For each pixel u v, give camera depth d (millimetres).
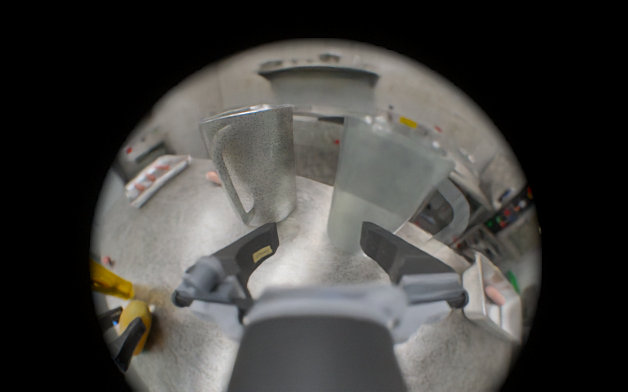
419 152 736
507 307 180
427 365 151
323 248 234
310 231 248
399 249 80
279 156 151
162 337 131
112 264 156
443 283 56
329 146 1013
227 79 827
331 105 1079
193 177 326
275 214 230
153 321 138
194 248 211
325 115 1028
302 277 207
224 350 146
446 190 1259
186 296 59
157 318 143
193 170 351
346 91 868
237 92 1064
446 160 792
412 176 899
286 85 941
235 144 111
